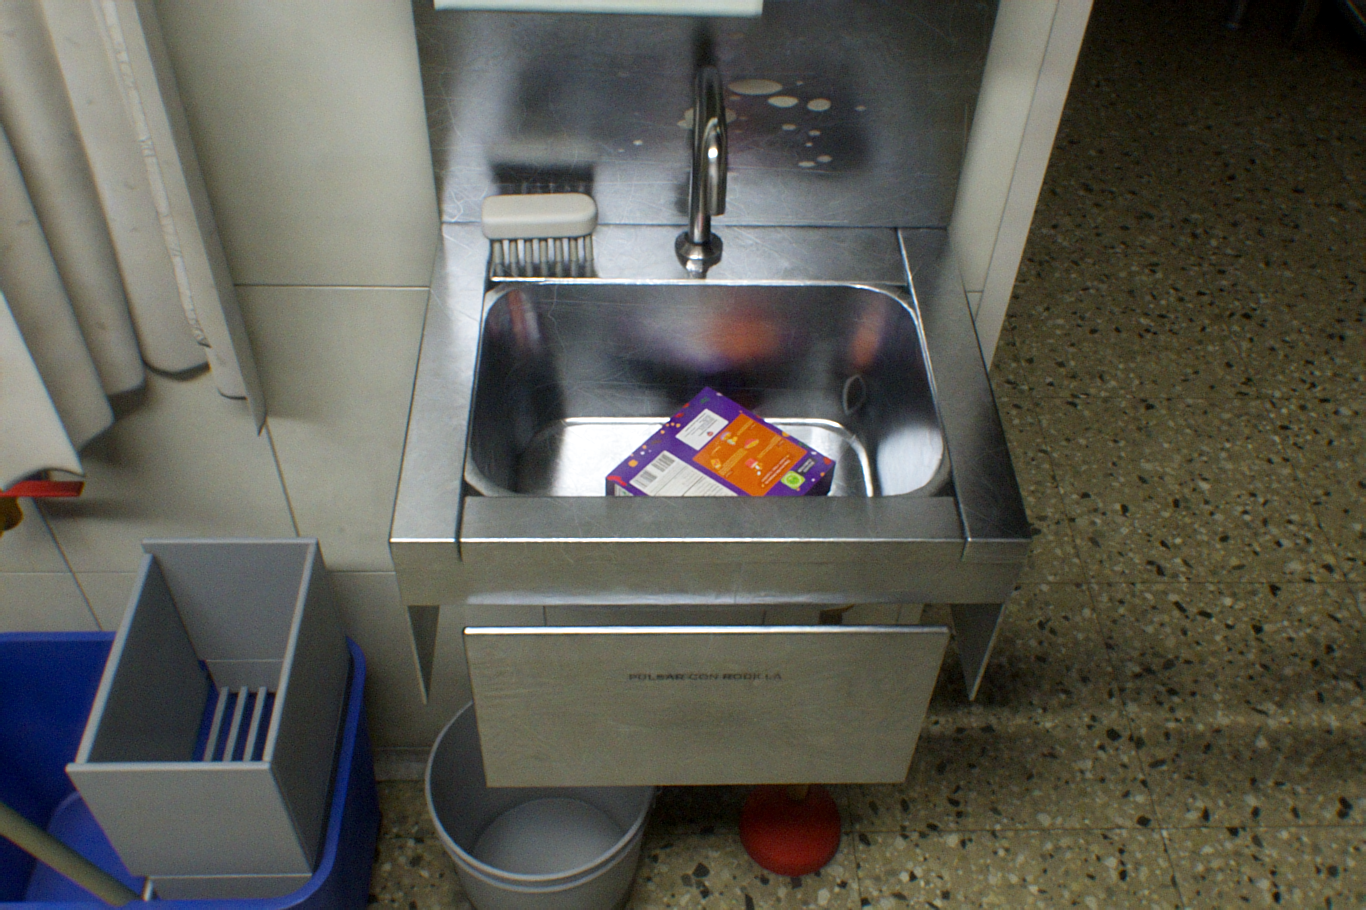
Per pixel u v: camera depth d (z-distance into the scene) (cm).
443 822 147.1
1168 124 283.5
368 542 138.2
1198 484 210.7
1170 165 272.7
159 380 120.0
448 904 158.1
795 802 158.8
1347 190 269.1
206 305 106.5
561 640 90.2
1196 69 299.8
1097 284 244.8
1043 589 194.8
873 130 101.3
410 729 165.7
